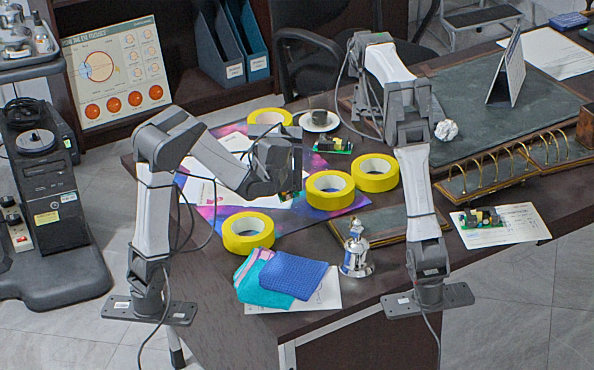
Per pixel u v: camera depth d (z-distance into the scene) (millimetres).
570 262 3426
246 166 2014
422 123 1961
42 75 2770
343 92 2774
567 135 2609
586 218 2437
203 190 2406
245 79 4159
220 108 4185
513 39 2661
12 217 3391
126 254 3450
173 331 2919
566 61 2915
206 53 4147
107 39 3778
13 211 3455
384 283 2152
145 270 1963
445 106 2687
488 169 2417
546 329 3170
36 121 3189
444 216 2337
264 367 2273
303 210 2348
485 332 3158
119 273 3372
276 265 2157
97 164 3873
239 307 2259
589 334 3153
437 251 2013
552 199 2391
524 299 3279
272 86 4267
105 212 3635
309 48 4203
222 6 4123
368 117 2241
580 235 3542
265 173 2058
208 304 2465
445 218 2331
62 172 3132
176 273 2609
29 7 3718
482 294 3297
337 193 2333
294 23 3314
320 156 2528
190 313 2060
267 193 2106
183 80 4189
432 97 2671
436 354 2442
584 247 3490
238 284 2143
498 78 2802
